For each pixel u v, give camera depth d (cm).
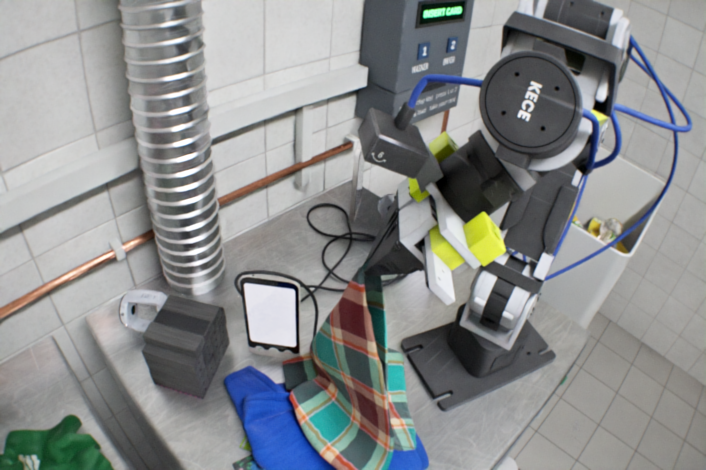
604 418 163.5
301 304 74.0
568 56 32.4
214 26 66.5
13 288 61.6
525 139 25.6
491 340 60.5
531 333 70.4
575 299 123.0
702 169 145.2
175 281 71.9
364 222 90.6
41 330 68.9
